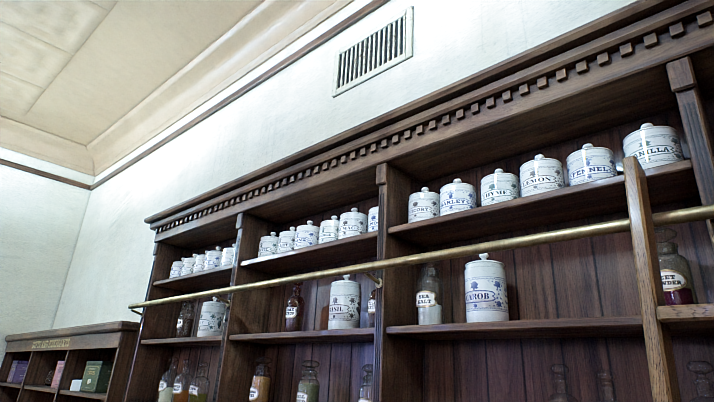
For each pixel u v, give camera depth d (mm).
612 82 1022
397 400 1245
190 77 3188
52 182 4244
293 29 2551
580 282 1132
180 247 2537
